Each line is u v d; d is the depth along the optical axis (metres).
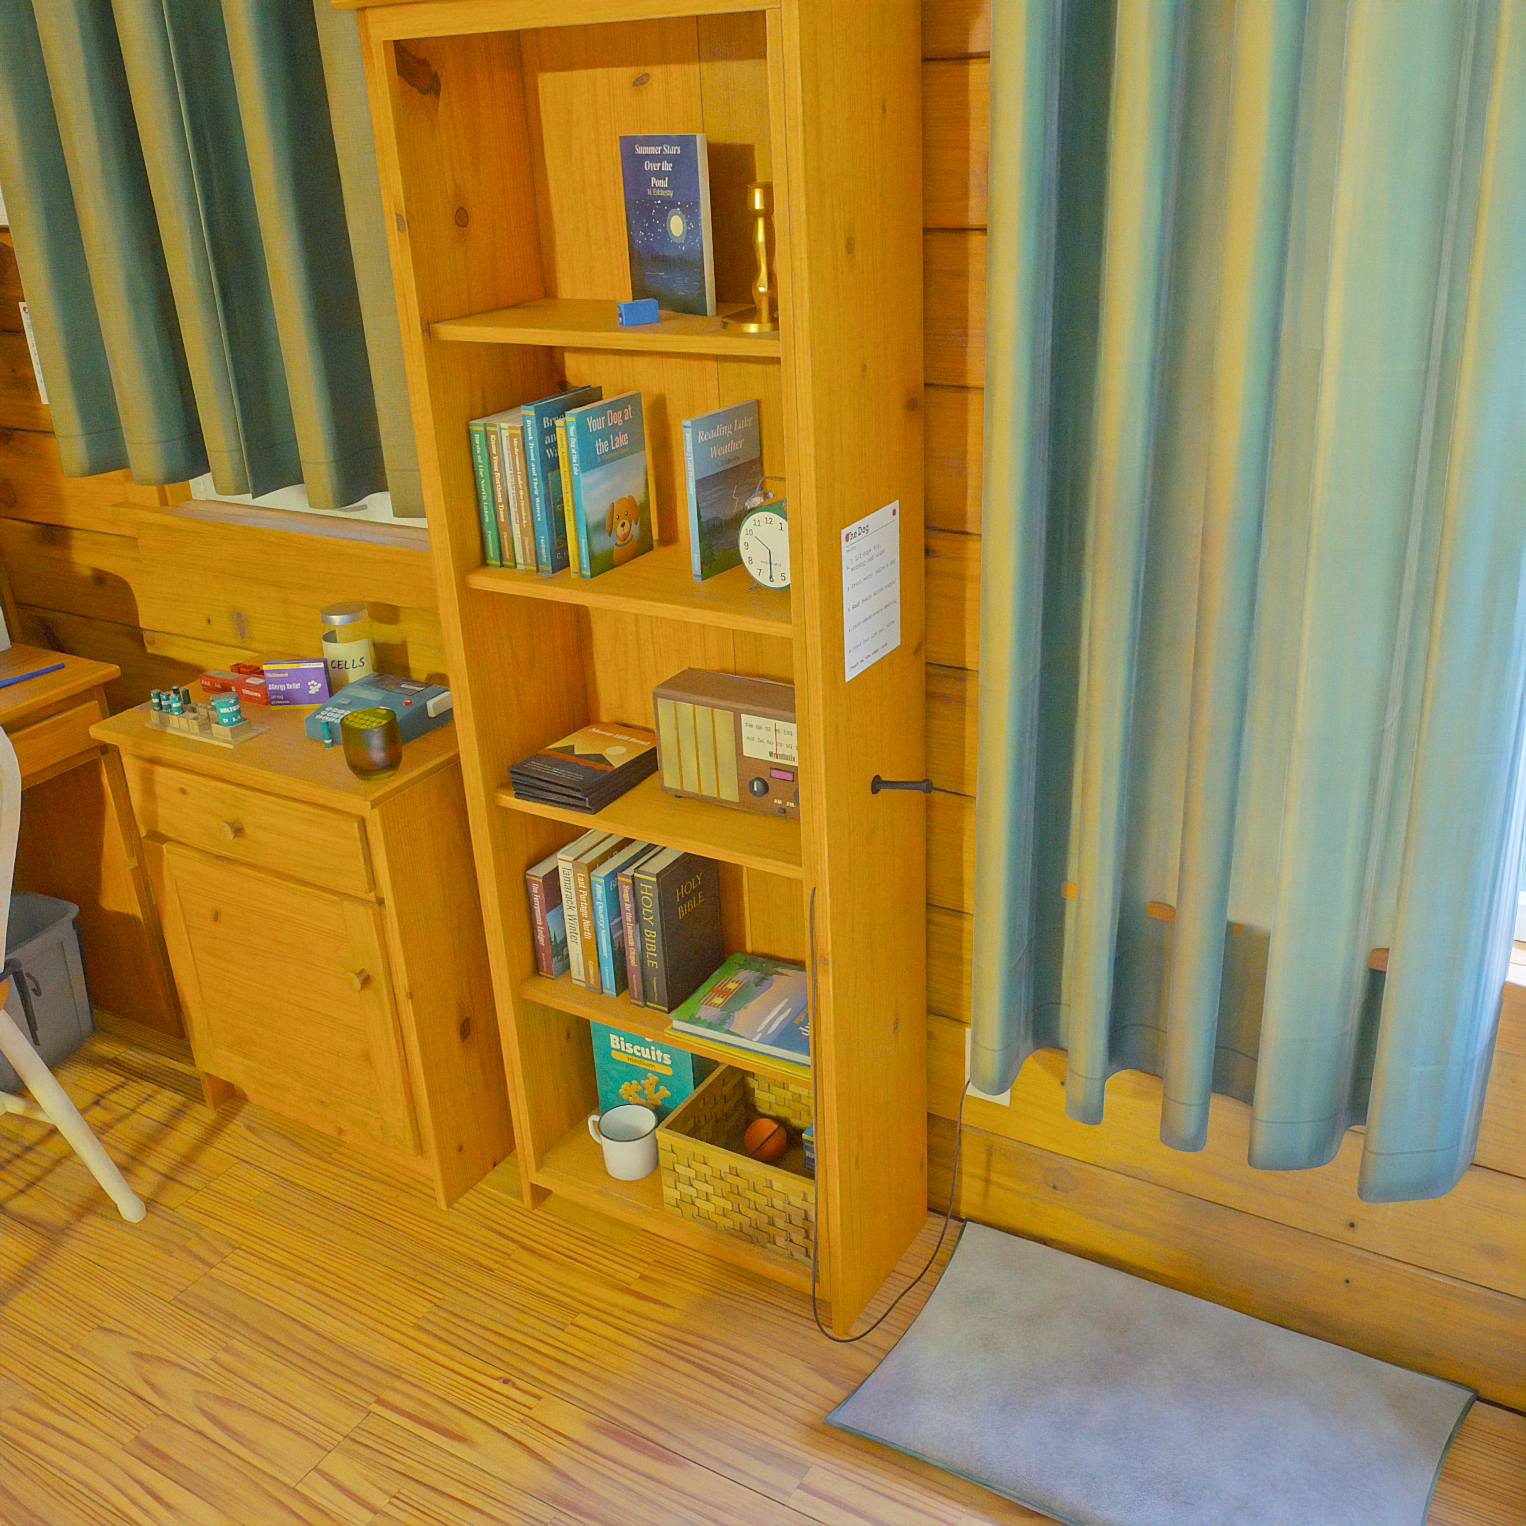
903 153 1.662
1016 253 1.538
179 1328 2.199
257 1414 2.048
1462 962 1.612
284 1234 2.373
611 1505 1.891
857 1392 1.976
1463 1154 1.746
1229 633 1.570
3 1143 2.615
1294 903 1.655
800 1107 2.344
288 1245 2.350
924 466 1.875
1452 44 1.318
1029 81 1.472
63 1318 2.227
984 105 1.670
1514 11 1.252
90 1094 2.734
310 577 2.520
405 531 2.426
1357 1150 1.921
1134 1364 1.946
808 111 1.483
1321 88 1.463
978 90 1.667
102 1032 2.917
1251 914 1.821
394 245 1.799
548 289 2.028
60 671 2.564
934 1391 1.946
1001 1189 2.259
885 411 1.734
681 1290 2.223
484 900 2.167
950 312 1.781
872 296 1.660
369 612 2.502
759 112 1.775
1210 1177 2.054
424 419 1.879
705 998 2.144
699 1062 2.333
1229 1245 2.080
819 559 1.663
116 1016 2.966
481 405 1.967
